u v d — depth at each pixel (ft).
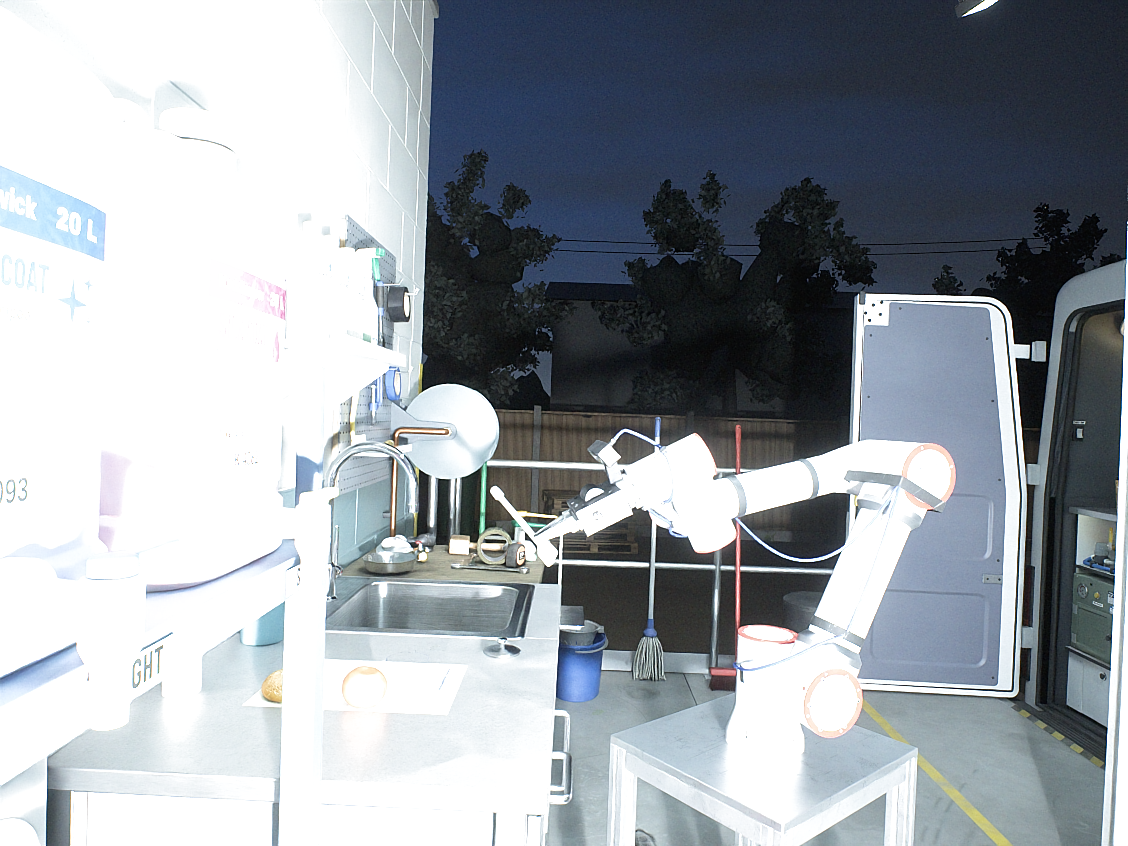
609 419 37.830
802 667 4.155
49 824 2.845
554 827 7.671
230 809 2.925
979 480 11.660
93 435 1.470
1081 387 11.307
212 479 1.967
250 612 2.046
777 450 37.728
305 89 5.485
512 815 2.822
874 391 11.794
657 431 12.102
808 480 4.620
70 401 1.385
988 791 8.698
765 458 37.745
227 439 2.033
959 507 11.717
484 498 8.681
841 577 4.269
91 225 1.430
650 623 12.105
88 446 1.451
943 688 11.743
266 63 4.790
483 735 3.261
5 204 1.205
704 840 7.521
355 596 5.608
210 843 2.927
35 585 1.205
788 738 4.486
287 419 5.384
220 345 1.980
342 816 2.919
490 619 6.010
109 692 1.200
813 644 4.169
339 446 6.366
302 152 5.477
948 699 11.631
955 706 11.346
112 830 2.932
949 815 8.135
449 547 7.634
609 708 10.864
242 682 3.767
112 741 3.054
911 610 11.778
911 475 4.206
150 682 1.539
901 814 4.601
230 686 3.707
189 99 3.881
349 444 6.650
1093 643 10.741
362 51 6.854
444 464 8.422
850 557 4.283
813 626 4.276
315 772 2.642
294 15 5.218
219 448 1.992
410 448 7.707
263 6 4.707
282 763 2.598
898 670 11.763
